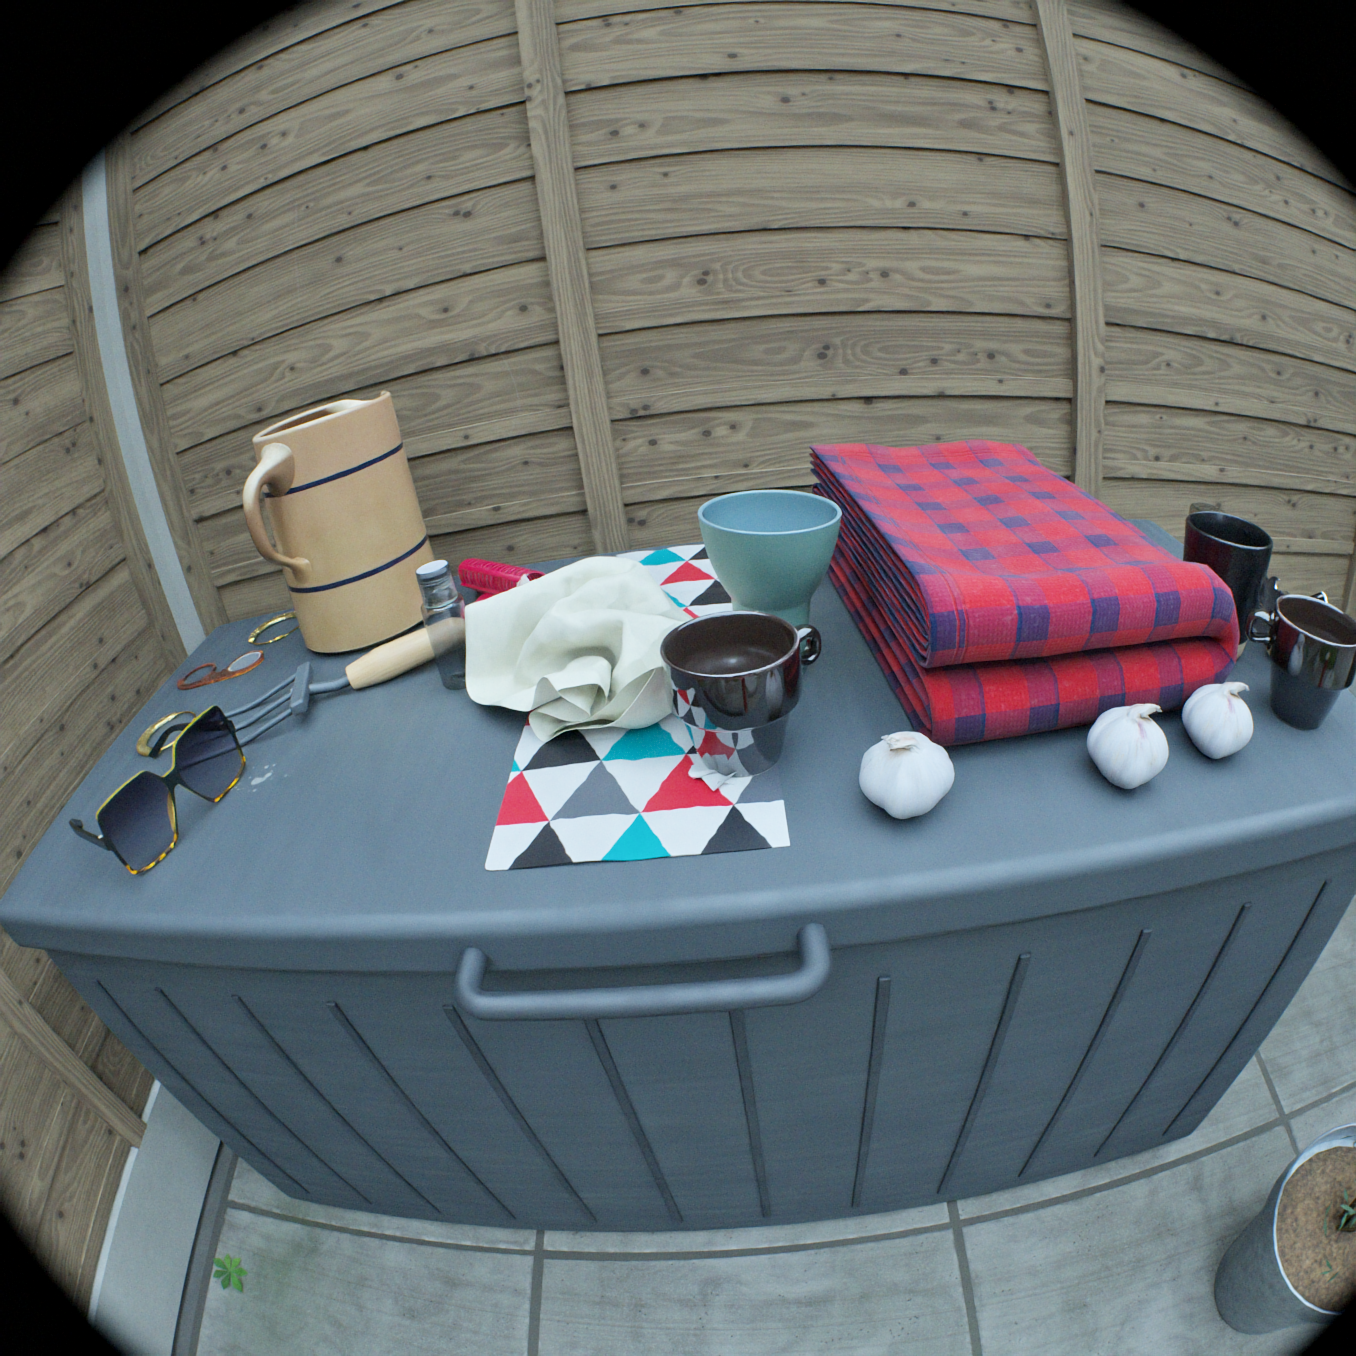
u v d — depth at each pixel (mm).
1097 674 433
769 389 811
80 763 697
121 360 679
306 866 435
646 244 710
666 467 868
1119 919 425
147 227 596
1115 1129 620
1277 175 569
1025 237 691
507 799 469
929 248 709
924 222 688
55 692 657
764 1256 689
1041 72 550
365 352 758
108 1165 578
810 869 396
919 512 538
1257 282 677
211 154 557
